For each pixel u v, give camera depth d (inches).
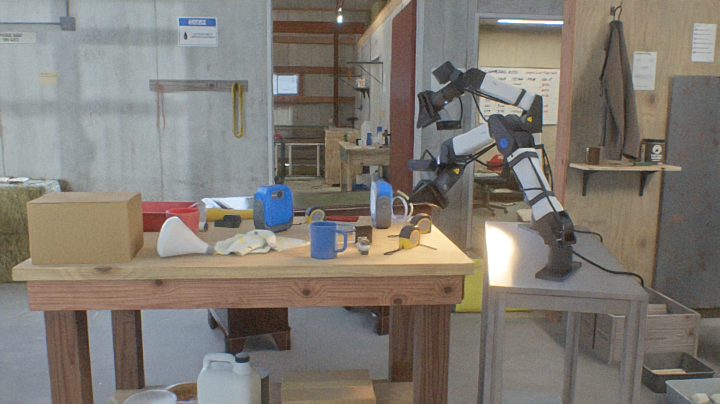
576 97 137.17
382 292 66.90
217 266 64.37
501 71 331.85
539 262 66.29
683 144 140.09
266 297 65.83
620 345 120.75
